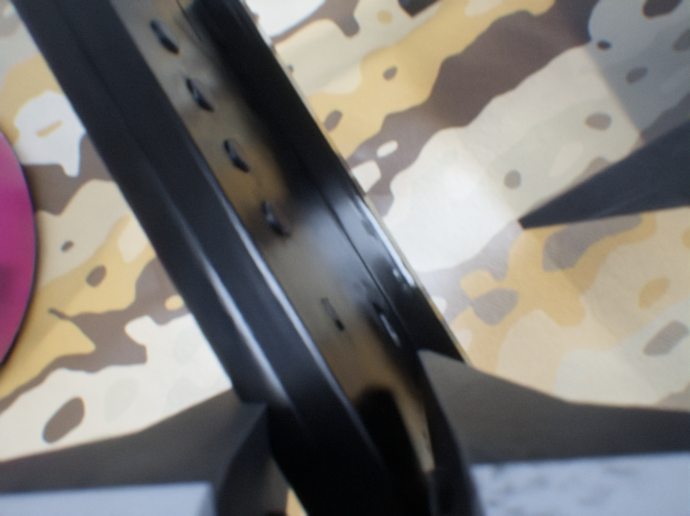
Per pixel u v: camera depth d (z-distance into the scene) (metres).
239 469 0.067
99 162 0.254
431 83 0.250
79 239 0.251
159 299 0.246
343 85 0.254
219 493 0.058
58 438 0.240
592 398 0.231
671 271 0.237
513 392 0.080
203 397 0.240
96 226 0.251
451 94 0.249
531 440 0.061
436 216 0.244
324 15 0.257
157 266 0.248
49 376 0.244
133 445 0.071
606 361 0.231
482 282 0.240
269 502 0.081
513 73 0.251
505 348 0.236
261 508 0.076
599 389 0.231
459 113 0.248
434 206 0.245
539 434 0.062
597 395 0.231
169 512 0.052
